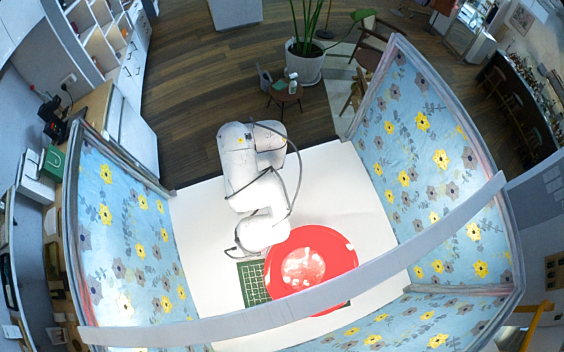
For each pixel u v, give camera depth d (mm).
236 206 470
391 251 272
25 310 300
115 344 199
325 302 248
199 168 1855
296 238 755
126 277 451
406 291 814
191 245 910
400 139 722
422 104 551
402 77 587
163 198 938
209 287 847
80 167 387
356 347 552
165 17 2989
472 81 2590
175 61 2400
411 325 516
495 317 232
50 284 593
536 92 1499
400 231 881
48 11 397
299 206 986
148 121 2044
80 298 231
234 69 2303
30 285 434
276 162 708
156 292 570
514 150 2101
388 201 927
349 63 2371
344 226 955
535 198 869
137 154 1392
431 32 3073
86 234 352
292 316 241
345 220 965
